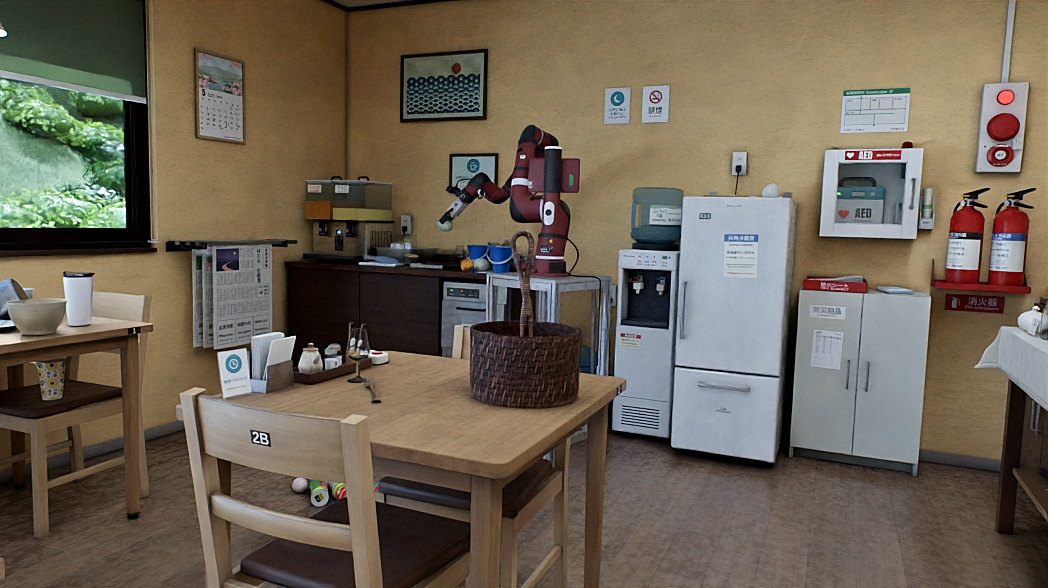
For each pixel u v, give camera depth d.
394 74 4.643
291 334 4.379
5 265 2.906
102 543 2.443
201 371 3.838
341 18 4.702
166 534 2.523
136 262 3.443
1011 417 2.693
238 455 1.272
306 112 4.454
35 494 2.461
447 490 1.809
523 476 1.924
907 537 2.672
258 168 4.119
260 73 4.088
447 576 1.471
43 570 2.252
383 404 1.576
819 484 3.199
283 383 1.699
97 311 2.911
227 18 3.849
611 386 1.814
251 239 4.010
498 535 1.302
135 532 2.532
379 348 4.125
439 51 4.499
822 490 3.127
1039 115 3.287
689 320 3.421
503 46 4.322
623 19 4.018
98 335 2.420
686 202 3.385
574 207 4.218
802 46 3.661
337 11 4.661
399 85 4.634
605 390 1.769
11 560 2.311
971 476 3.367
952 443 3.525
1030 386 2.295
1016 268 3.208
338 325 4.231
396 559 1.437
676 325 3.743
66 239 3.155
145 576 2.230
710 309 3.378
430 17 4.506
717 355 3.381
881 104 3.536
